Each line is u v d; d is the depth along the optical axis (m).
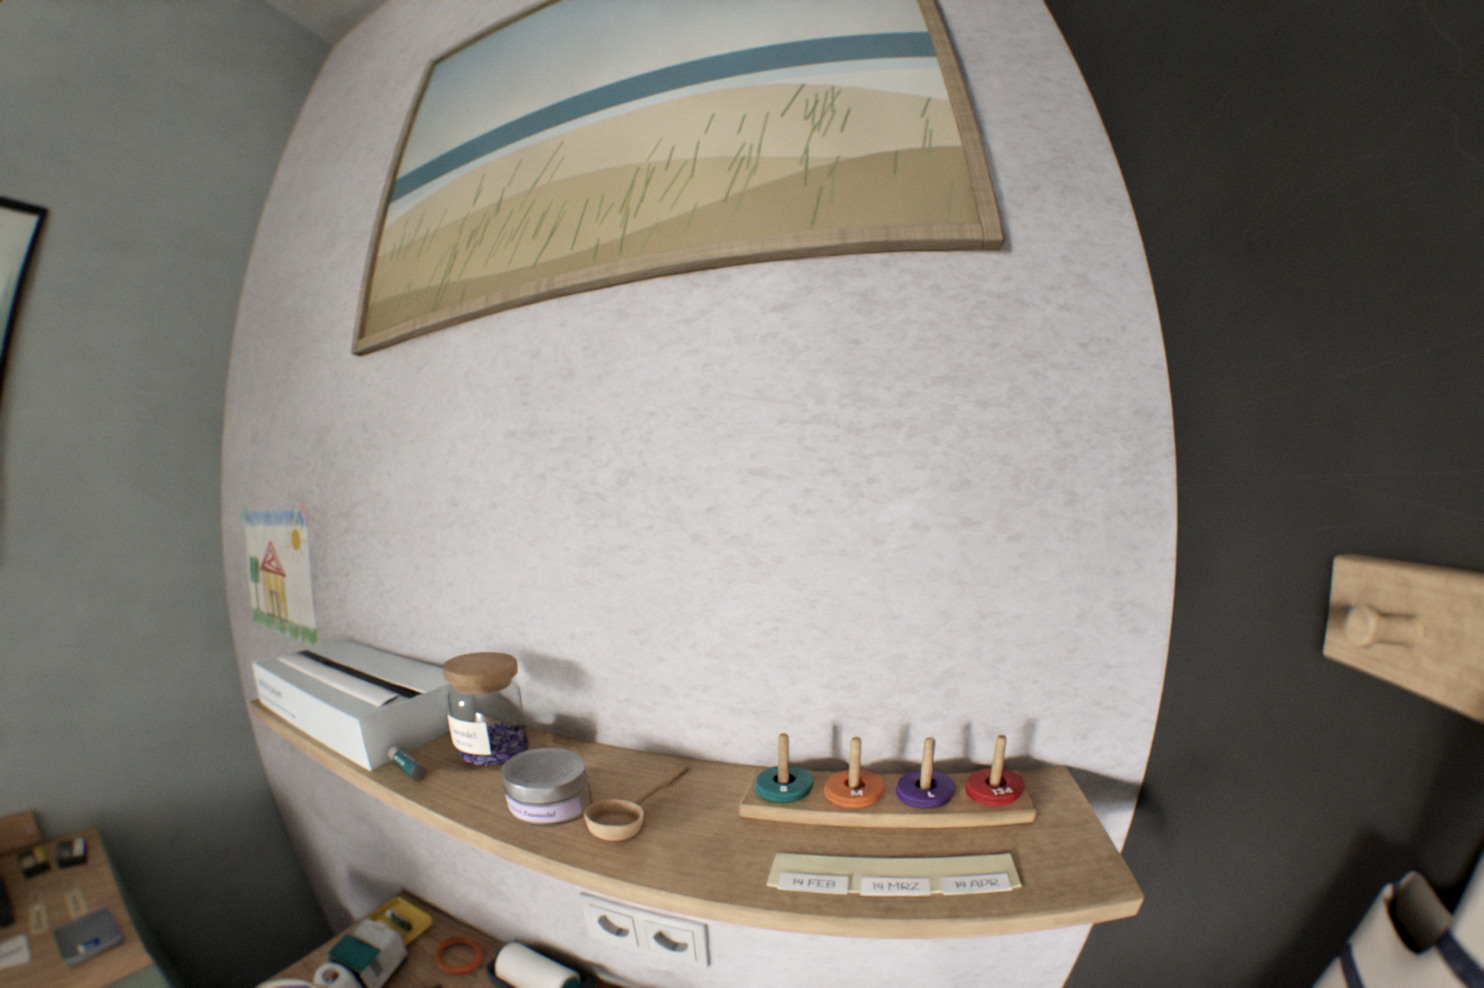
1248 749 0.179
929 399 0.358
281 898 0.571
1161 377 0.308
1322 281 0.122
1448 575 0.054
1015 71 0.326
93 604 0.350
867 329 0.369
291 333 0.583
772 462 0.388
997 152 0.337
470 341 0.466
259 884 0.533
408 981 0.351
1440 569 0.060
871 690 0.369
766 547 0.389
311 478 0.551
